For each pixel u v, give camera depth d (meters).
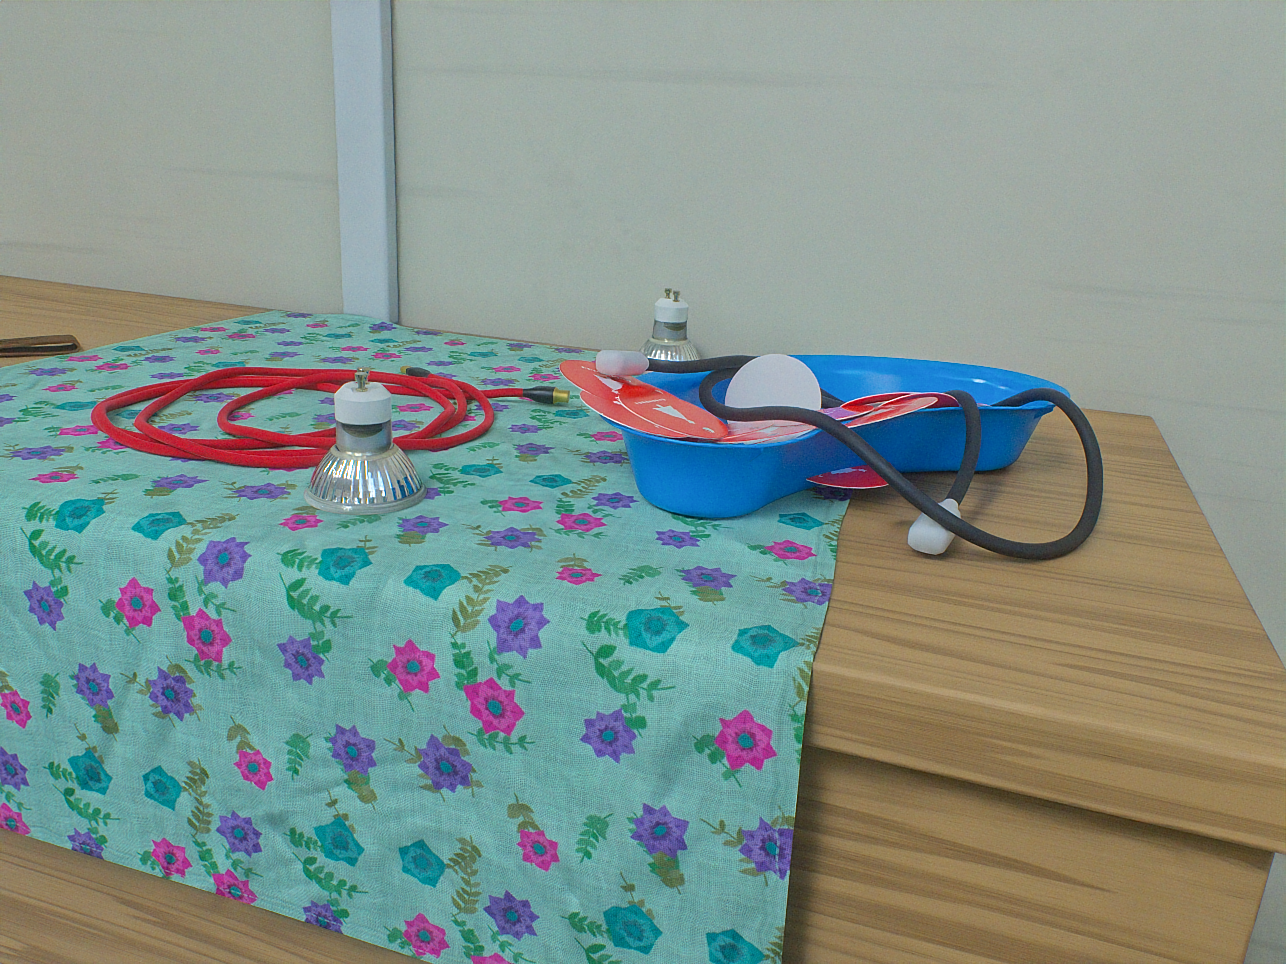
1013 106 0.630
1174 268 0.627
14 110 0.864
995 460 0.510
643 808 0.348
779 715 0.323
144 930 0.482
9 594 0.416
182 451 0.470
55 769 0.438
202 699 0.398
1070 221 0.638
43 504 0.412
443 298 0.789
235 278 0.843
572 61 0.706
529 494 0.452
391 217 0.773
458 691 0.358
